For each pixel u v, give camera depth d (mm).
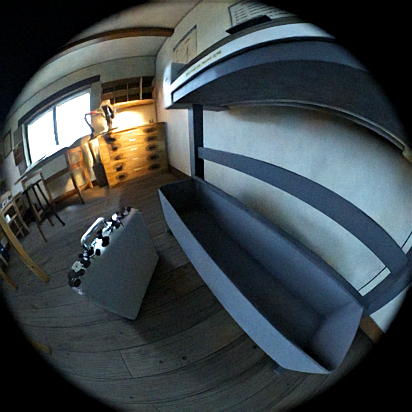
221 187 1023
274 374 133
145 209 1130
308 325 195
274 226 337
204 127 910
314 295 237
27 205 800
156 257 650
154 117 1860
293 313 253
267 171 334
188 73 237
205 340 336
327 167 323
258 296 334
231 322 401
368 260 178
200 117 525
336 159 274
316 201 229
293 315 247
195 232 599
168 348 294
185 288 552
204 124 893
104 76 796
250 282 381
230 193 950
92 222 963
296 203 515
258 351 261
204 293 530
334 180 312
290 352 89
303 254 250
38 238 637
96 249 273
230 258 473
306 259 264
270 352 148
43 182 958
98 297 227
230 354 272
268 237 381
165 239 827
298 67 66
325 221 393
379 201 132
